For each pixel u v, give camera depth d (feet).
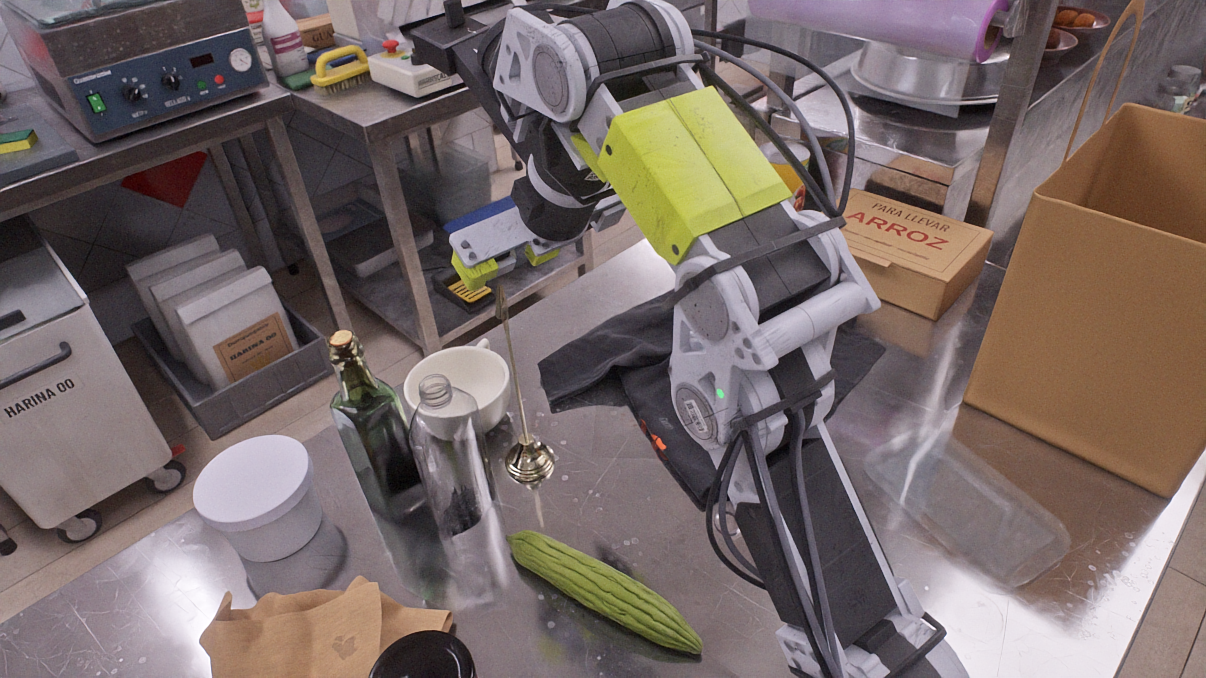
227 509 2.046
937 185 3.160
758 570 1.404
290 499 2.081
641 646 1.918
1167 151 2.475
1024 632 1.880
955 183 3.171
